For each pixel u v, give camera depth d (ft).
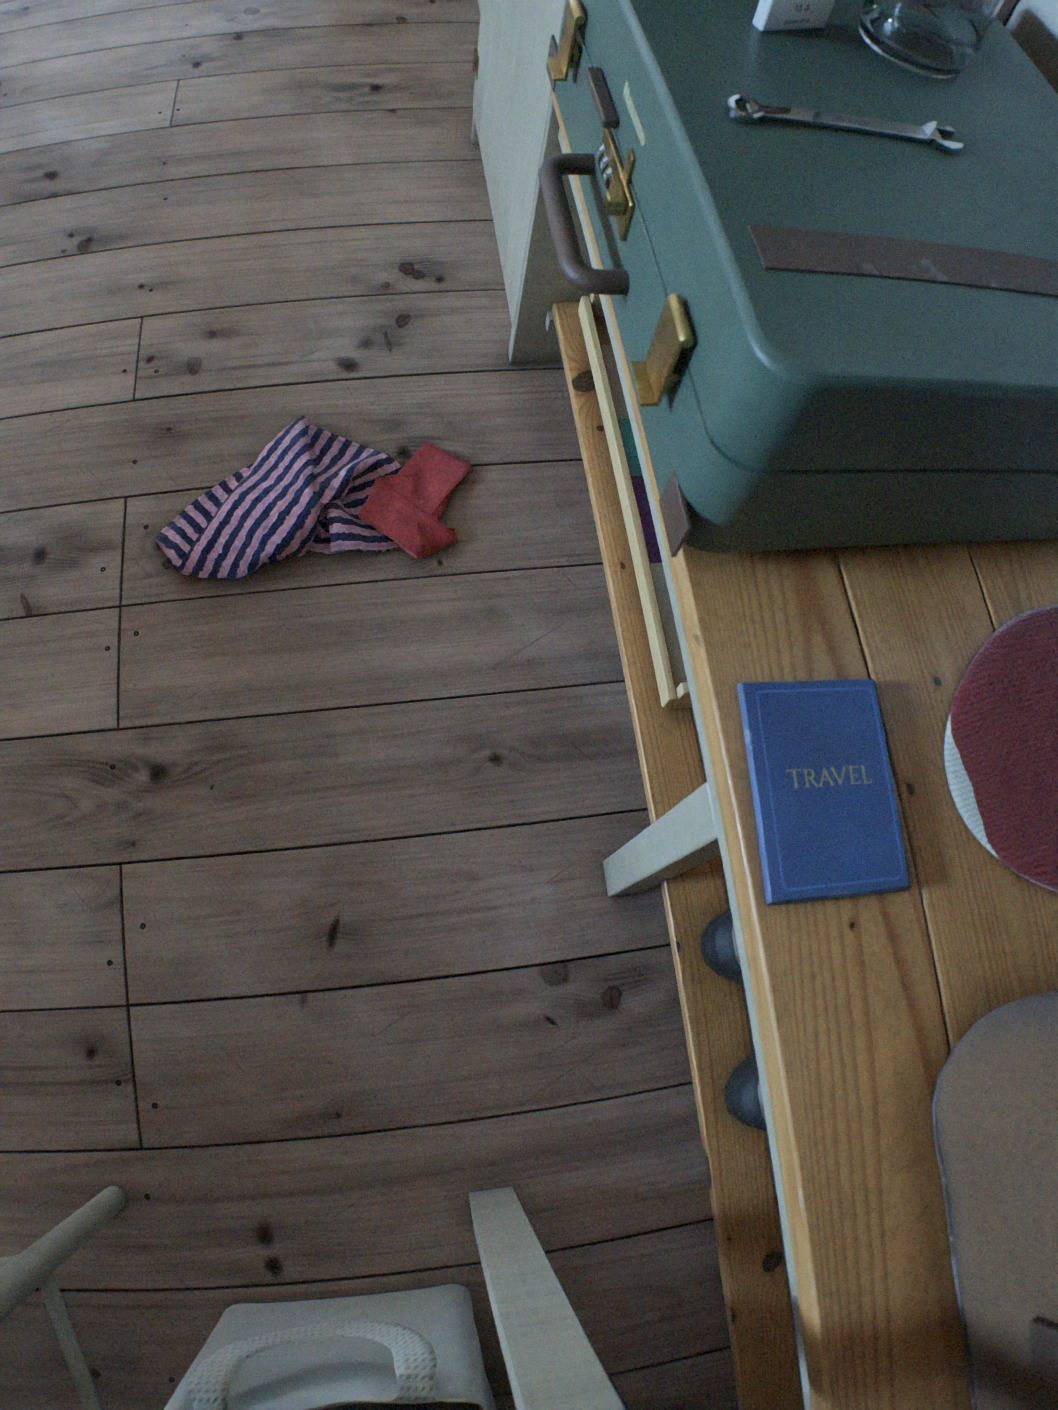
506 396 3.728
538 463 3.628
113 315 3.674
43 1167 2.529
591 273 1.853
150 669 3.153
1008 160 1.607
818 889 1.623
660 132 1.546
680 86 1.526
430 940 2.956
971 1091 1.349
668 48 1.574
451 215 4.077
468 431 3.646
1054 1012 1.298
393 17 4.679
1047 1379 1.029
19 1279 1.795
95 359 3.584
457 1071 2.821
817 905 1.639
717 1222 2.383
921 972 1.615
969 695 1.802
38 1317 2.343
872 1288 1.398
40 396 3.494
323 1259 2.557
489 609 3.384
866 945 1.622
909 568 1.919
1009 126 1.664
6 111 4.128
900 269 1.406
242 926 2.895
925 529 1.834
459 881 3.034
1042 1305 1.104
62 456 3.407
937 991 1.606
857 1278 1.403
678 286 1.582
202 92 4.275
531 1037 2.885
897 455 1.520
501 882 3.049
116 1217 2.511
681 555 1.860
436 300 3.872
